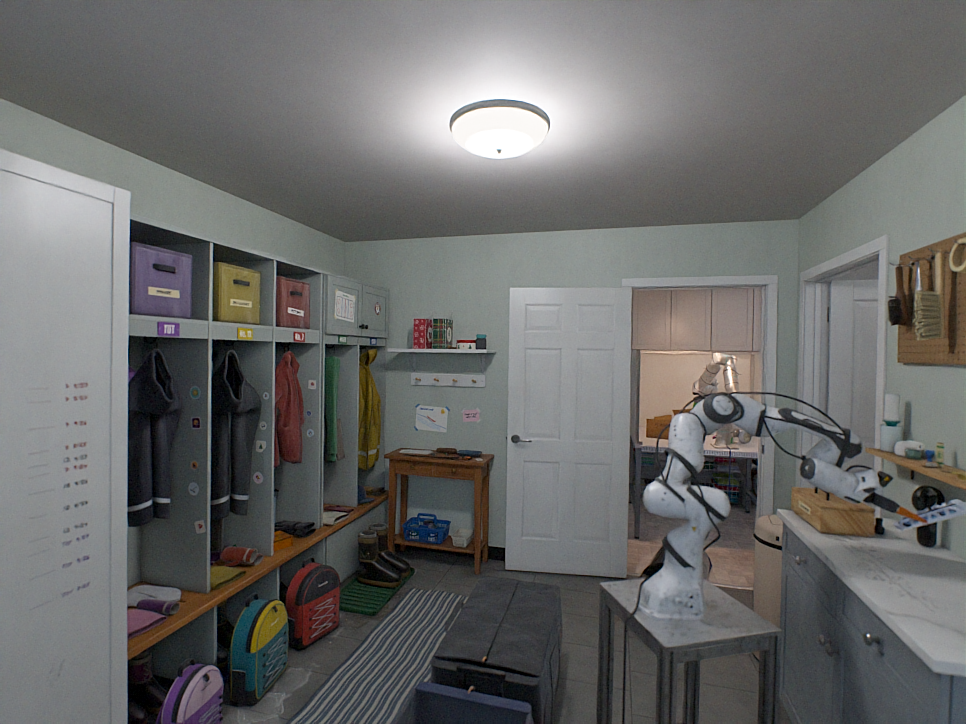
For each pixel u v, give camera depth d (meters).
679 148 2.111
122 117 1.895
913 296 1.874
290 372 2.846
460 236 3.767
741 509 5.008
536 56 1.474
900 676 1.227
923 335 1.666
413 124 1.930
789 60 1.466
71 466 1.532
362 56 1.486
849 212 2.457
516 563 3.504
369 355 3.647
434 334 3.587
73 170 1.998
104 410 1.631
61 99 1.758
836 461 1.587
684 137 2.003
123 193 1.674
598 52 1.449
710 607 1.562
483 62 1.509
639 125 1.906
